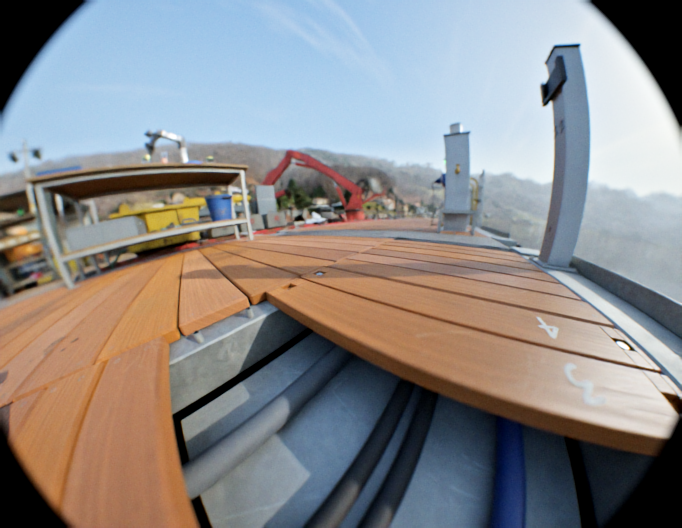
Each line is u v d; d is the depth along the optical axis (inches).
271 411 6.25
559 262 11.20
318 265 18.75
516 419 2.81
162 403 3.45
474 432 4.89
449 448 4.61
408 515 2.57
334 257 21.94
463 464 3.77
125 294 12.65
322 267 18.32
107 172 19.23
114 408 2.39
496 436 4.29
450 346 5.73
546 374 3.11
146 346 5.65
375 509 2.71
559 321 5.01
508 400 3.00
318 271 16.77
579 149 6.24
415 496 3.16
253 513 2.64
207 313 9.37
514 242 28.79
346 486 3.53
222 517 2.22
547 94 6.85
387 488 3.33
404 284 12.16
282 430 6.31
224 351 8.73
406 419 6.50
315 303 10.35
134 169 24.59
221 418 6.44
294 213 331.06
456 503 2.49
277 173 259.33
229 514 2.39
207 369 7.81
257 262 22.43
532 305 6.87
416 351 5.84
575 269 9.59
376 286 12.23
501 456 3.14
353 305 9.83
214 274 18.11
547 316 5.66
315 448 5.51
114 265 43.42
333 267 17.64
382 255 21.63
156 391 3.64
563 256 10.73
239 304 11.23
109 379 3.26
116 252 98.35
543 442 2.95
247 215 57.01
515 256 17.74
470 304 8.40
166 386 4.38
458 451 4.35
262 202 157.21
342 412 7.34
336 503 2.97
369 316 8.59
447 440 4.98
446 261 17.18
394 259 19.20
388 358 5.92
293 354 11.84
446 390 4.48
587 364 2.50
